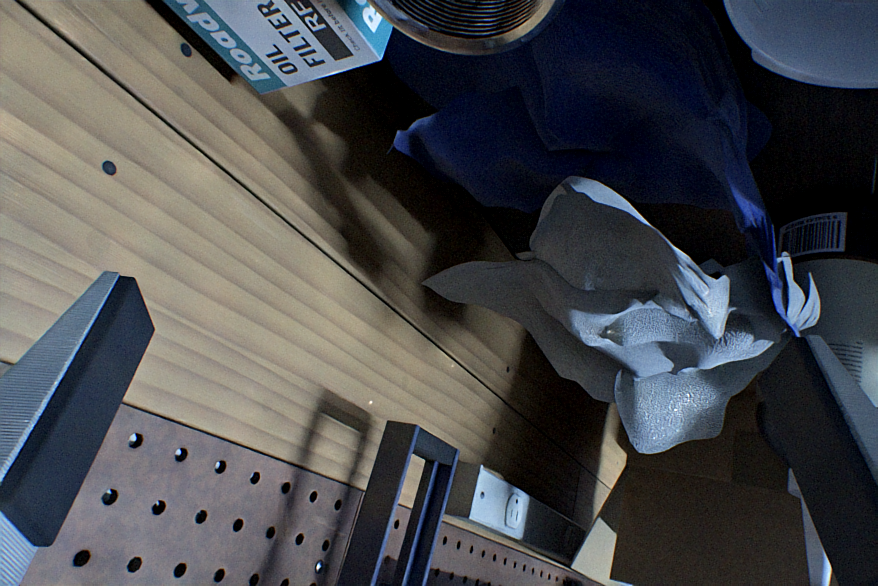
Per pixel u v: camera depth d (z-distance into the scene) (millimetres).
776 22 298
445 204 520
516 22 247
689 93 311
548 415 723
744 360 381
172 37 309
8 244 253
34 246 261
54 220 266
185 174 315
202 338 326
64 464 73
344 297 417
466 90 431
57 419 71
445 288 409
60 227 268
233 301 341
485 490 535
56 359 75
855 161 416
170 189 309
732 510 546
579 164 372
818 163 424
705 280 309
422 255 493
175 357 313
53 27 267
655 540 547
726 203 375
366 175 432
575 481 804
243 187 349
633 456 598
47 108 264
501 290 406
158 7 303
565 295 357
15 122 255
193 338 321
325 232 400
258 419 359
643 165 374
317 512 401
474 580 581
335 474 415
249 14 284
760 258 339
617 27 316
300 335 384
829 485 82
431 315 507
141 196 297
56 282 267
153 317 303
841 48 300
